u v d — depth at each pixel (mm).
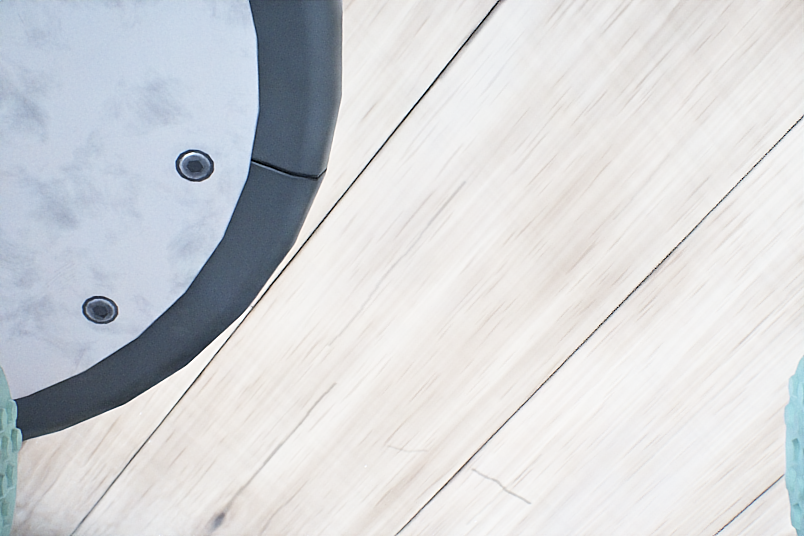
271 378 731
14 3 324
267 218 359
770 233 688
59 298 371
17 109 339
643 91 642
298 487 774
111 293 370
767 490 785
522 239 686
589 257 693
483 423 751
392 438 756
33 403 392
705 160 664
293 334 715
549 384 738
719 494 785
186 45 331
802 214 682
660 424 755
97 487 770
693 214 680
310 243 685
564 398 743
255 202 357
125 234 360
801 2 619
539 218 680
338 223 678
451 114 647
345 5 615
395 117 647
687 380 738
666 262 696
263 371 728
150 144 346
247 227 361
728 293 707
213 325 379
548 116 648
